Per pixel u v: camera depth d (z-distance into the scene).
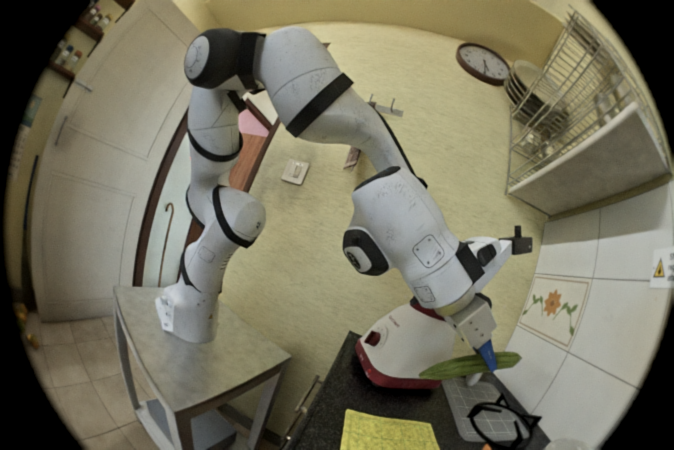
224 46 0.174
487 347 0.214
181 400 0.208
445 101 0.679
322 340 0.673
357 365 0.449
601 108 0.120
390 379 0.357
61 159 0.273
